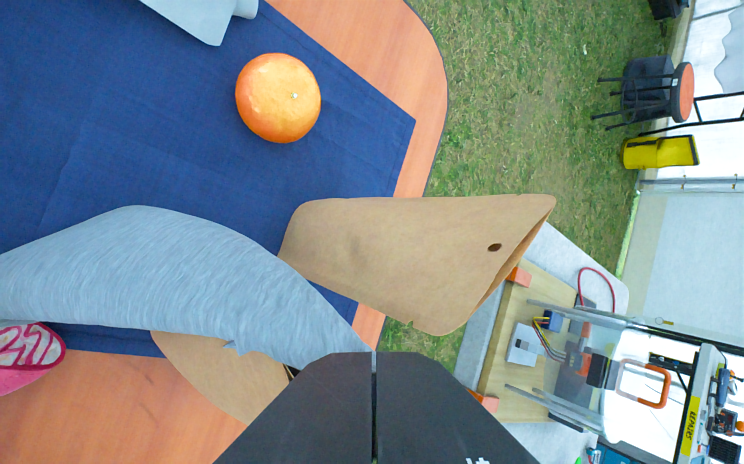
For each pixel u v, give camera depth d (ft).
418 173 1.408
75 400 0.813
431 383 0.265
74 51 0.742
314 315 0.369
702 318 8.521
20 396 0.754
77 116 0.761
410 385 0.263
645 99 8.716
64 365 0.794
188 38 0.872
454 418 0.231
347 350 0.338
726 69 7.507
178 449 0.961
